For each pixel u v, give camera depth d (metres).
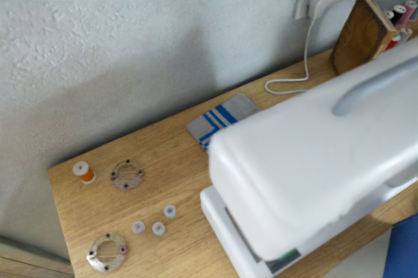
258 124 0.260
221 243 0.440
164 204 0.497
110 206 0.495
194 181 0.521
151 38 0.448
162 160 0.546
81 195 0.507
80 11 0.360
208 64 0.564
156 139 0.572
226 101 0.618
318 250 0.452
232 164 0.247
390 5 0.741
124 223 0.479
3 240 0.660
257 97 0.632
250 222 0.249
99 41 0.407
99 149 0.560
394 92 0.281
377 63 0.308
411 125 0.259
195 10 0.449
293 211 0.217
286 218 0.216
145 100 0.554
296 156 0.241
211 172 0.304
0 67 0.363
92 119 0.521
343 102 0.254
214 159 0.269
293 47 0.667
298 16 0.571
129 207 0.494
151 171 0.533
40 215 0.679
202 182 0.520
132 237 0.466
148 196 0.505
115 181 0.515
